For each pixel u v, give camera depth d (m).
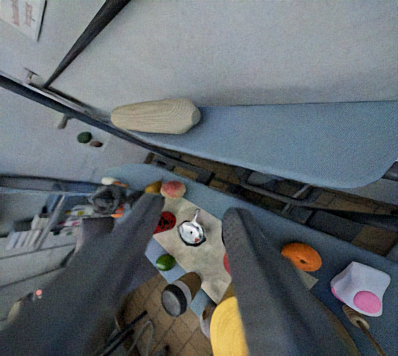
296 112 0.155
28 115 1.040
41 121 1.102
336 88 0.214
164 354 1.249
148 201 0.060
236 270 0.052
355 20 0.138
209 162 1.498
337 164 0.125
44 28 0.320
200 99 0.381
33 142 1.130
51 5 0.250
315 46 0.171
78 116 0.378
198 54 0.242
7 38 0.430
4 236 1.286
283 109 0.164
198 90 0.344
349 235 0.304
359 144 0.121
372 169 0.113
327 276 0.229
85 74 0.486
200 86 0.326
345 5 0.131
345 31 0.148
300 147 0.144
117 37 0.269
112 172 0.745
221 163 1.376
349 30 0.147
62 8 0.248
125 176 0.661
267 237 0.288
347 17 0.138
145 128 0.257
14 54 0.536
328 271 0.230
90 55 0.361
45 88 0.801
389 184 0.486
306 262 0.212
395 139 0.110
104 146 0.988
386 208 0.769
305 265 0.210
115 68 0.380
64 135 1.243
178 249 0.397
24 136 1.079
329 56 0.176
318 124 0.141
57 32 0.318
